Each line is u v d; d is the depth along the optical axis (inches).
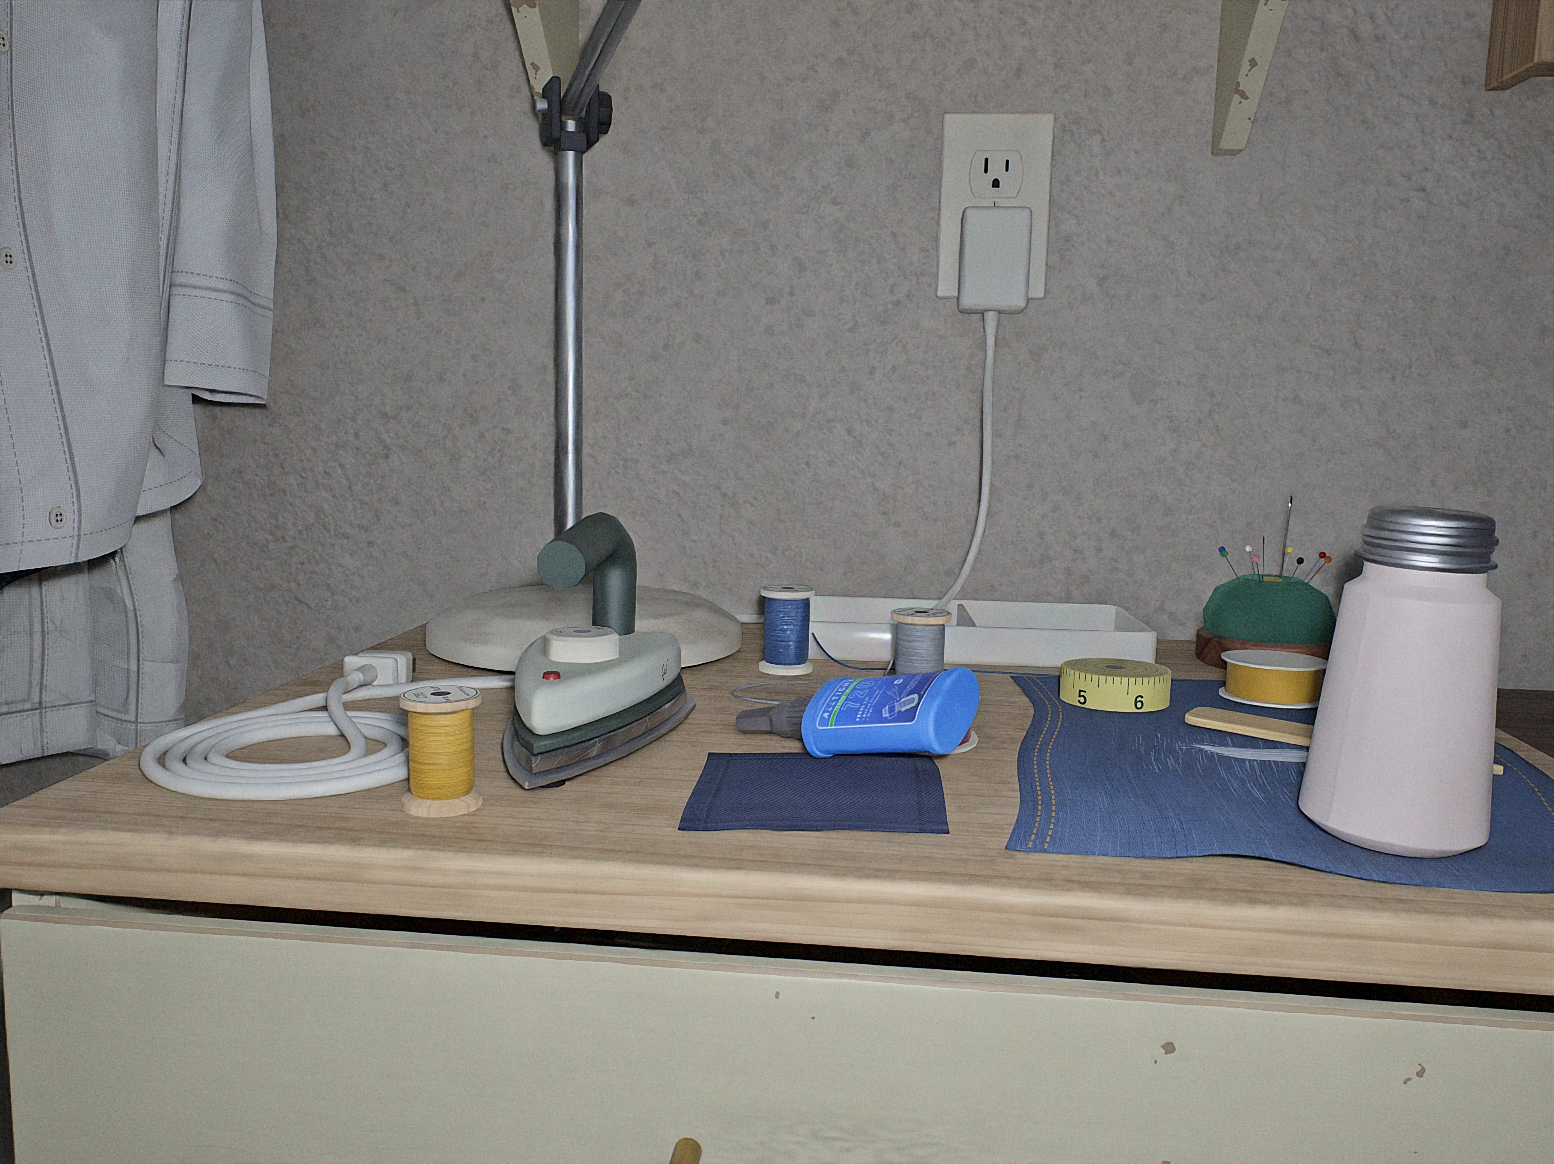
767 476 31.93
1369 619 15.05
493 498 32.81
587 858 14.59
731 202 31.08
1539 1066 13.64
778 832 15.65
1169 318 30.32
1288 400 30.28
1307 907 13.67
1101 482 31.04
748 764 18.47
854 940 14.18
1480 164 29.08
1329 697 15.60
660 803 16.68
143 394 23.89
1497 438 29.87
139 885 15.08
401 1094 15.22
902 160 30.49
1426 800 14.71
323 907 14.87
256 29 28.39
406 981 15.00
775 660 25.07
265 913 20.21
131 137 23.58
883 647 26.33
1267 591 26.25
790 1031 14.54
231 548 33.81
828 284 31.09
